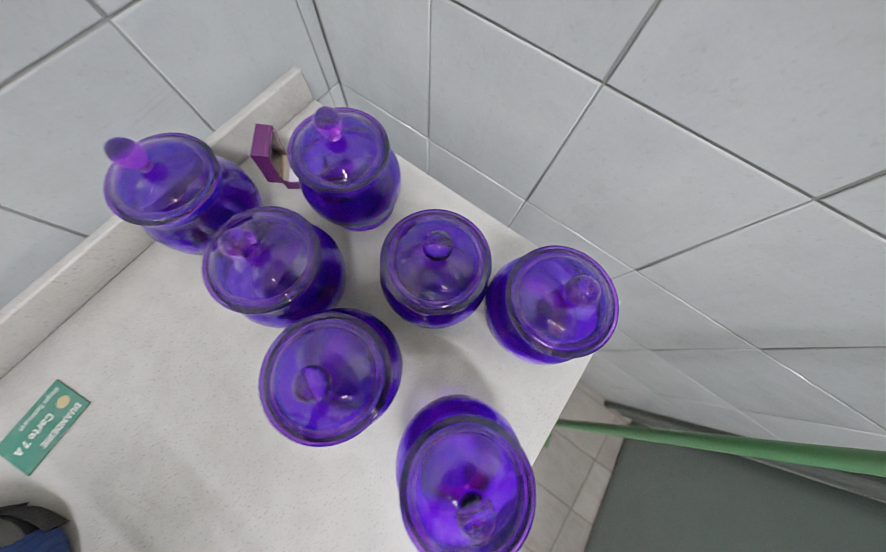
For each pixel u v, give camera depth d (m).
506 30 0.268
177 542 0.285
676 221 0.317
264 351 0.337
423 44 0.334
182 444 0.308
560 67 0.264
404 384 0.333
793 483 0.617
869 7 0.149
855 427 0.405
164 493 0.295
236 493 0.298
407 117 0.462
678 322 0.459
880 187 0.200
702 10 0.185
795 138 0.206
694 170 0.264
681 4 0.188
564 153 0.335
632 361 0.687
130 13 0.261
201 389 0.324
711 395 0.584
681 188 0.285
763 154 0.224
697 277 0.362
